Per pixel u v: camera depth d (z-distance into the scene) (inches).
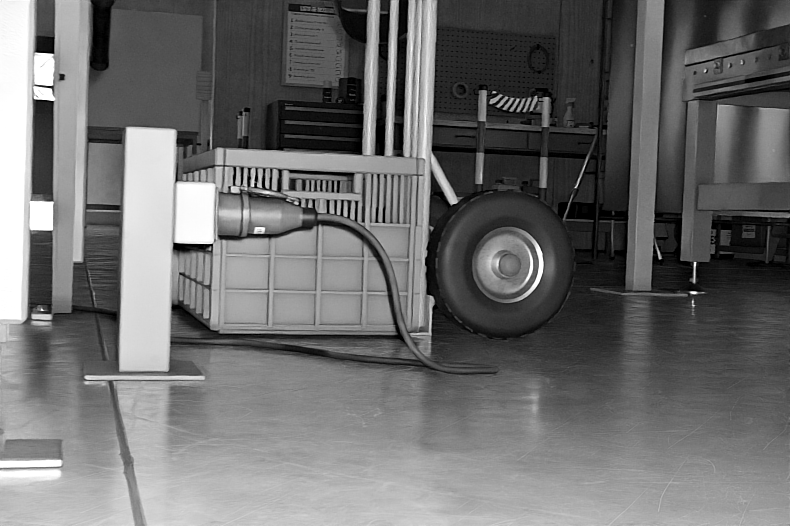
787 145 255.36
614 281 173.26
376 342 76.10
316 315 76.80
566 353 73.80
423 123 81.90
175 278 95.47
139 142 55.72
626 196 245.29
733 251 320.81
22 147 35.82
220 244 74.87
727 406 54.05
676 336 88.31
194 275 86.06
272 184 75.63
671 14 246.11
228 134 330.62
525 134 324.90
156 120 393.14
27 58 35.74
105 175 545.83
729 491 36.43
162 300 56.33
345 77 337.90
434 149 334.61
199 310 82.41
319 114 317.90
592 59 358.05
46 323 80.38
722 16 249.41
